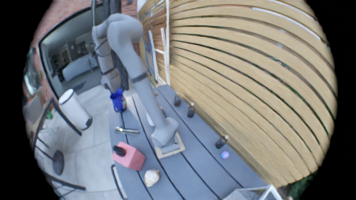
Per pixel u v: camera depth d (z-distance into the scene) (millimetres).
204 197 193
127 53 163
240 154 420
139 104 596
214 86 486
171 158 339
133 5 1208
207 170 292
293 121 140
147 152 352
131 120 486
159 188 226
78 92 1536
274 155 214
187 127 476
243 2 160
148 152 352
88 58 2345
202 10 331
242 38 254
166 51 700
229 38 302
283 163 145
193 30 451
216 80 459
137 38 176
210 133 442
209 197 190
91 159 549
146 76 213
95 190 273
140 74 199
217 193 199
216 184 234
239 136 412
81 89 1652
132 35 156
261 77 247
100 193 276
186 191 221
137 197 175
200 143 400
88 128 864
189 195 206
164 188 228
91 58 2449
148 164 307
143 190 208
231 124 466
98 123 976
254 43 222
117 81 401
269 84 224
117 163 278
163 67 1032
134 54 176
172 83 956
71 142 567
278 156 185
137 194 186
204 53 460
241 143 415
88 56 2311
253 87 291
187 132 449
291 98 148
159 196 197
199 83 589
